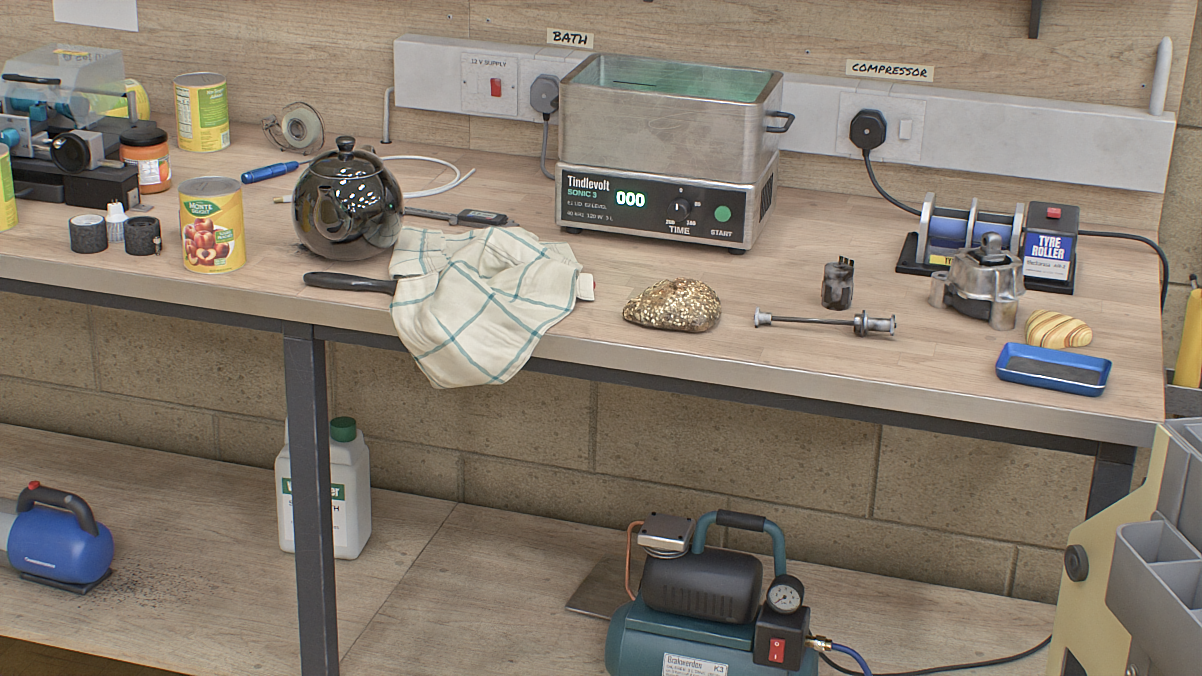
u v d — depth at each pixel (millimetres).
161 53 2627
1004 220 2147
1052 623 2518
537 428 2730
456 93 2459
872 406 1862
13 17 2676
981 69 2284
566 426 2713
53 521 2501
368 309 1994
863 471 2596
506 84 2428
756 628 2147
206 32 2590
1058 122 2233
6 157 2157
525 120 2446
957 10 2262
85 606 2486
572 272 1987
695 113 2105
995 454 2524
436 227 2238
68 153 2226
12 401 3014
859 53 2322
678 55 2395
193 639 2417
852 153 2327
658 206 2166
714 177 2131
